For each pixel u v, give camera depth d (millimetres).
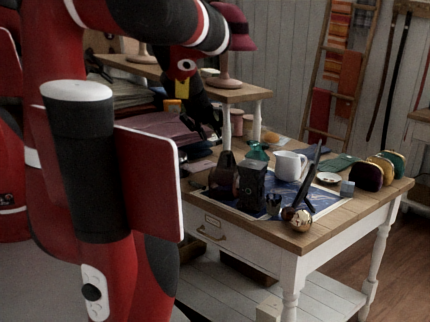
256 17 3473
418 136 2707
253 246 1304
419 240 2959
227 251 1392
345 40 3012
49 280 1160
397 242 2895
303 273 1276
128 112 1644
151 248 725
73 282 1164
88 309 704
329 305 1892
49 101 522
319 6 3127
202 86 1160
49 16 655
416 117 2644
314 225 1259
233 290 1902
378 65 3049
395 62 2912
